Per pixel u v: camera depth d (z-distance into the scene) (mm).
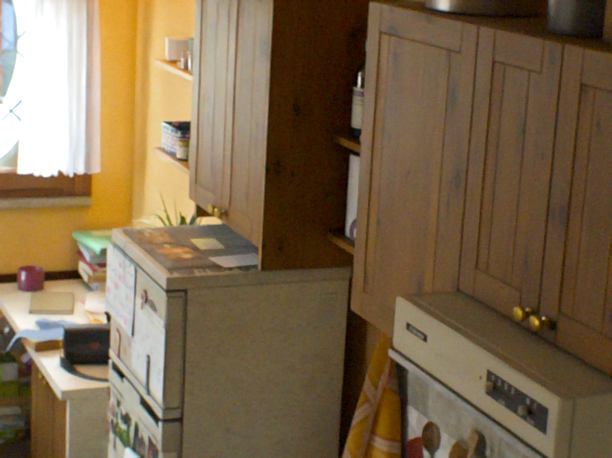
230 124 3952
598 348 2388
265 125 3702
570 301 2465
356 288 3287
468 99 2763
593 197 2387
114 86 6089
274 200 3751
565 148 2455
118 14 6022
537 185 2544
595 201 2382
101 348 5048
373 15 3142
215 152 4087
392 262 3110
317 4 3669
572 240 2451
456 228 2830
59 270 6181
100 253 5874
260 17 3709
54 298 5773
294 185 3764
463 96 2781
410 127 3003
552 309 2515
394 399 3782
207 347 3806
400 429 3801
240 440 3913
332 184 3808
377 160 3159
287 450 3980
